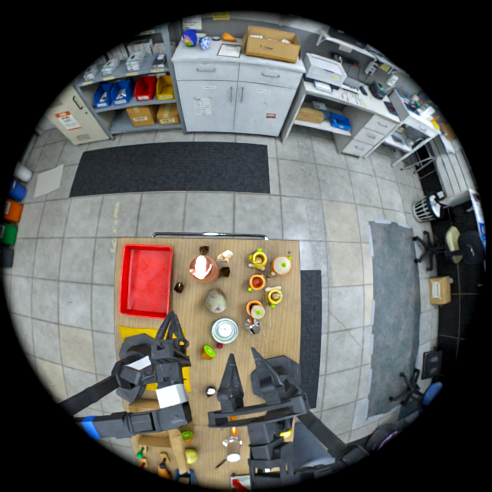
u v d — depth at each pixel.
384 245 1.828
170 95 1.274
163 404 0.247
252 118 1.556
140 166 1.665
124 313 0.589
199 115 1.496
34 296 1.311
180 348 0.357
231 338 0.652
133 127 1.600
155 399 0.585
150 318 0.644
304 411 0.180
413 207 1.967
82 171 1.587
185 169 1.708
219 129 1.702
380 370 1.585
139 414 0.239
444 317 1.690
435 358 1.570
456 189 1.500
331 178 1.882
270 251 0.737
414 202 2.024
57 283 1.379
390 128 1.374
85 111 1.189
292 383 0.560
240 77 1.110
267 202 1.742
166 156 1.712
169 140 1.751
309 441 1.116
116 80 1.180
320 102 1.636
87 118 1.276
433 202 1.705
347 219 1.818
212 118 1.546
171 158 1.714
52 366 1.216
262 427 0.190
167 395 0.258
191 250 0.704
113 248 1.513
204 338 0.655
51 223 1.460
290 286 0.722
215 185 1.711
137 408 0.564
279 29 0.927
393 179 2.030
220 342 0.637
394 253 1.831
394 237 1.867
